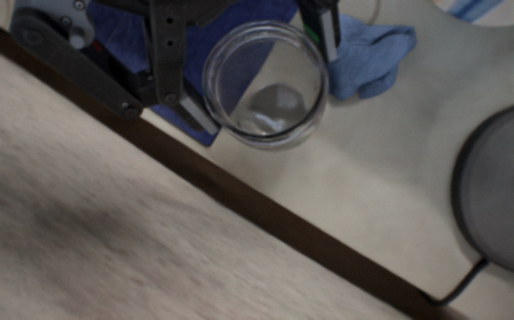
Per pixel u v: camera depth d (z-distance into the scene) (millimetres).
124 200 213
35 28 77
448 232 249
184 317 135
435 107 246
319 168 266
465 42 239
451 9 231
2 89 268
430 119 247
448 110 244
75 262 126
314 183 267
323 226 267
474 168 226
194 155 505
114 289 126
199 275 178
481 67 238
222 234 259
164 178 310
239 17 267
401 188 254
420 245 253
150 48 107
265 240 306
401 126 252
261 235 314
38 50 82
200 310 147
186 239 213
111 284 128
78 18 86
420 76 247
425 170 250
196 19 100
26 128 221
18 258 109
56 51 85
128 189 234
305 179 268
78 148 248
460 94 242
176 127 286
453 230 248
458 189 233
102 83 102
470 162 228
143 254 165
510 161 219
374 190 259
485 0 204
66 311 101
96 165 239
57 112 301
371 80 238
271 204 482
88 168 225
